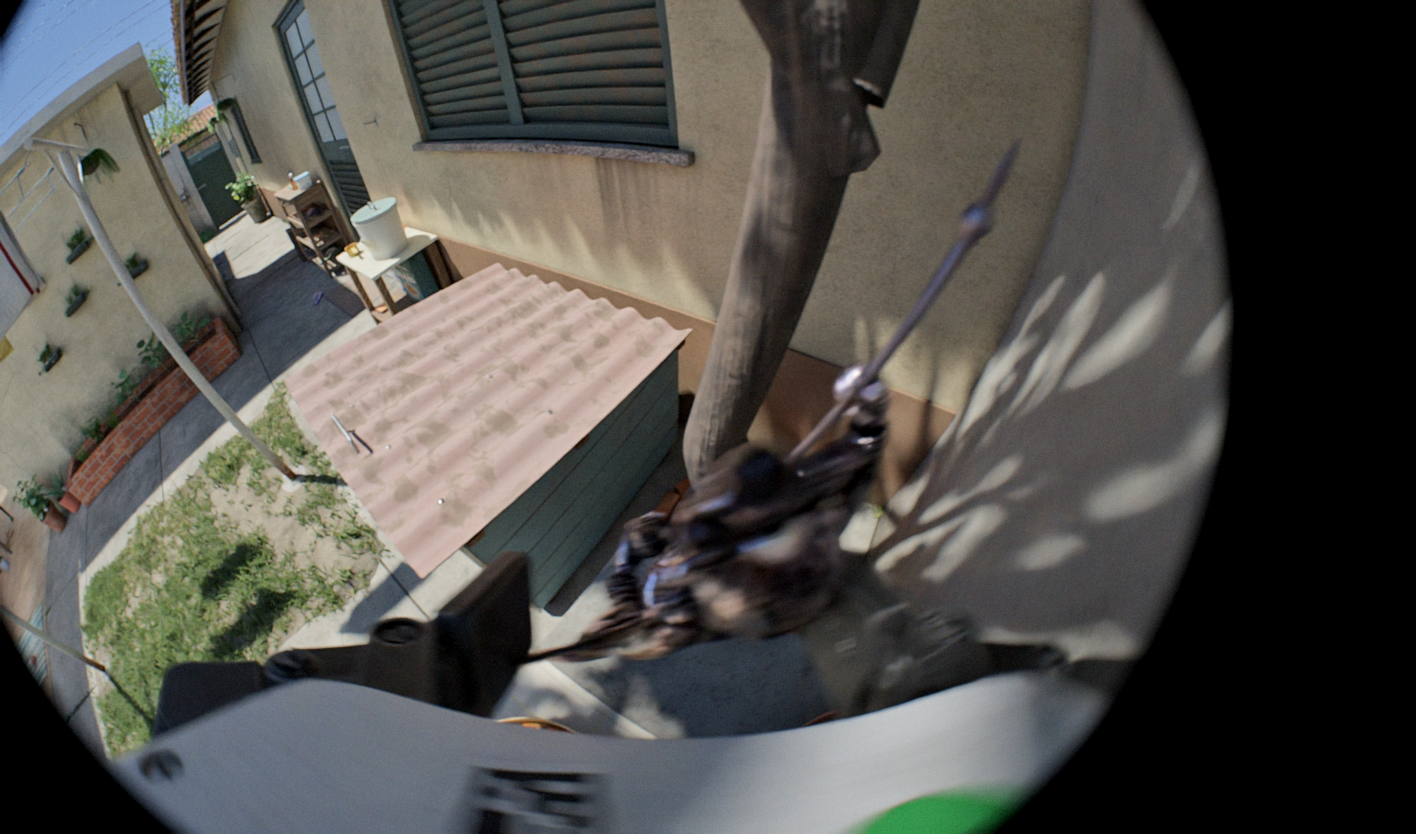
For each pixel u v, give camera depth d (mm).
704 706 303
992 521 399
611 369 982
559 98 1104
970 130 466
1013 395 484
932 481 766
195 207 6028
